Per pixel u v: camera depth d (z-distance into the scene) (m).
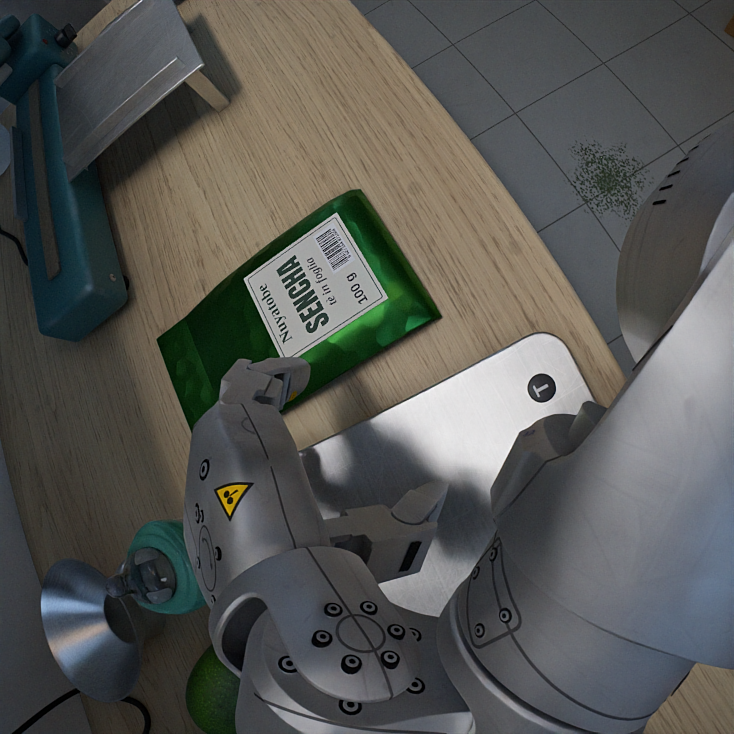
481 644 0.095
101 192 0.482
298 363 0.284
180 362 0.413
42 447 0.472
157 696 0.370
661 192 0.096
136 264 0.458
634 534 0.070
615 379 0.288
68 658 0.335
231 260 0.414
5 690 0.355
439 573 0.288
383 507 0.205
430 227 0.354
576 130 1.187
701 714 0.228
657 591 0.068
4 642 0.377
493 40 1.322
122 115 0.408
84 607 0.365
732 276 0.064
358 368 0.356
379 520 0.195
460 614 0.107
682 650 0.068
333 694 0.098
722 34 1.060
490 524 0.282
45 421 0.476
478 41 1.340
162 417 0.414
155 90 0.402
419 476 0.304
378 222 0.358
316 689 0.100
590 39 1.206
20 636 0.394
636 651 0.074
